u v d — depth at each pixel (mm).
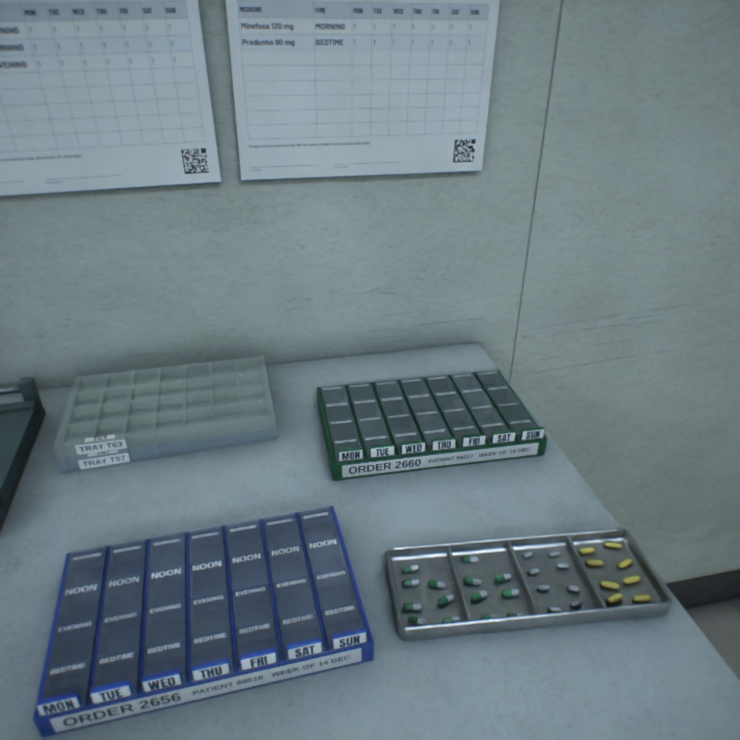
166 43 644
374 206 786
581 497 636
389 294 853
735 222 916
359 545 580
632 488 1167
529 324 929
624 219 873
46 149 669
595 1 720
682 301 969
